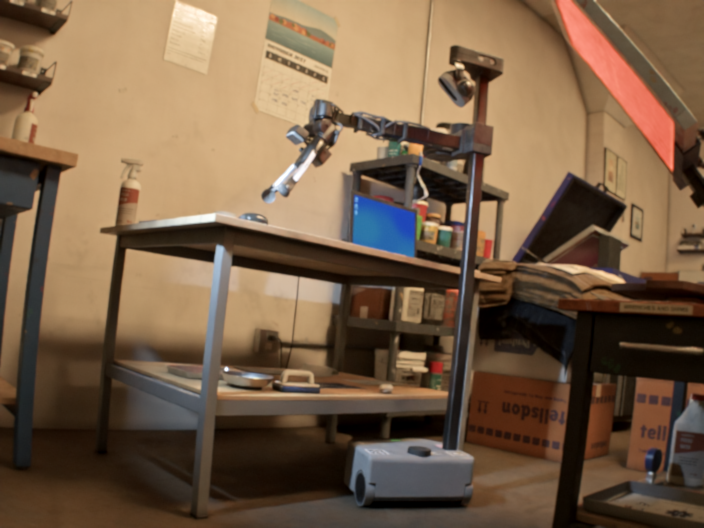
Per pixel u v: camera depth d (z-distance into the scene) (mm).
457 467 1817
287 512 1621
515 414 2851
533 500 1971
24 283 2092
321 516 1621
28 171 1586
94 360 2287
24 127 1939
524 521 1722
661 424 2496
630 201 5735
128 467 1832
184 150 2543
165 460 1995
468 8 3897
